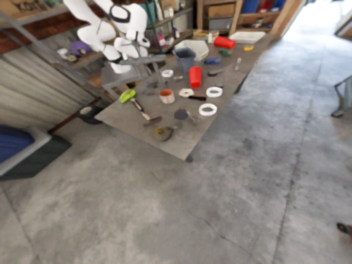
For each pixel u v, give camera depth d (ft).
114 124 2.130
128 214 3.380
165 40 6.811
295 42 7.711
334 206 2.816
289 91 5.234
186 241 2.854
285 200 3.023
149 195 3.593
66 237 3.282
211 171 3.728
